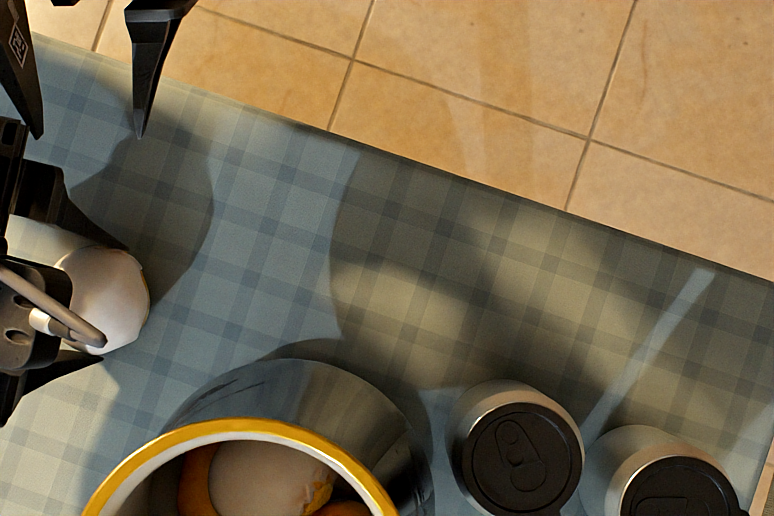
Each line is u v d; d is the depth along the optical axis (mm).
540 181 1610
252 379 594
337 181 748
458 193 748
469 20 1617
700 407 743
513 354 745
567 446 624
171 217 748
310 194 748
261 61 1616
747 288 745
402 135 1612
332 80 1615
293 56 1616
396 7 1618
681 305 745
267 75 1615
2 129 651
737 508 620
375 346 745
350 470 449
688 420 743
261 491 574
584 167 1610
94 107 750
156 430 744
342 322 746
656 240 1607
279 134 749
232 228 748
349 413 558
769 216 1607
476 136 1612
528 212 748
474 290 746
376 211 748
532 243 747
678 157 1610
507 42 1616
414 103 1614
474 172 1610
